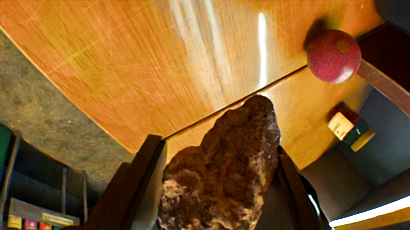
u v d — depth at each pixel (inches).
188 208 2.03
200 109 8.22
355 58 5.98
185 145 9.73
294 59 8.32
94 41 4.59
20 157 46.46
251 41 6.66
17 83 33.33
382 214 10.62
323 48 6.45
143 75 5.97
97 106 6.04
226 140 2.07
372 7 7.81
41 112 40.73
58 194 63.20
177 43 5.65
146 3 4.47
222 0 5.16
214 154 2.03
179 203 2.15
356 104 18.09
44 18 3.63
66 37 4.18
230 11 5.51
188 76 6.72
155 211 2.53
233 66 7.20
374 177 21.71
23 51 3.86
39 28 3.71
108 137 56.22
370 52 8.58
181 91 7.08
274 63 7.98
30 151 46.79
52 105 40.96
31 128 42.20
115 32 4.67
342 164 26.67
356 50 5.95
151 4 4.53
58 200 61.58
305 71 9.38
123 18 4.50
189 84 6.99
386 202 12.21
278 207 2.03
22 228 30.99
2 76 30.63
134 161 2.09
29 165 50.07
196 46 5.98
